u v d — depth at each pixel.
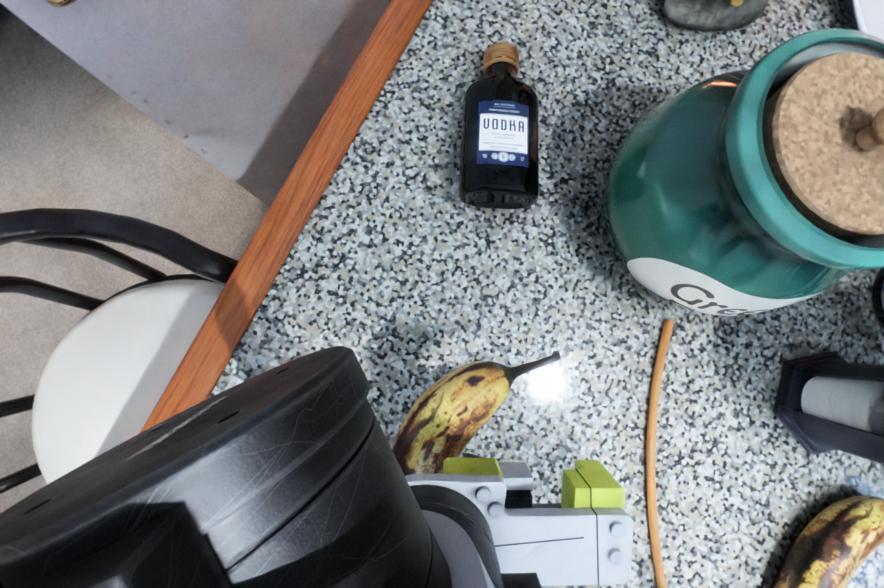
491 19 0.377
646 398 0.350
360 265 0.342
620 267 0.361
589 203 0.365
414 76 0.365
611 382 0.349
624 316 0.357
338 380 0.059
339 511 0.052
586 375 0.348
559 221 0.361
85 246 0.472
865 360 0.371
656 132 0.266
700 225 0.245
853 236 0.236
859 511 0.327
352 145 0.353
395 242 0.347
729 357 0.360
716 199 0.237
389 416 0.331
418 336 0.340
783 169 0.203
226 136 0.951
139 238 0.402
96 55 0.622
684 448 0.348
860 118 0.209
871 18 0.398
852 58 0.212
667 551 0.338
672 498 0.343
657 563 0.329
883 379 0.294
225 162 1.030
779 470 0.353
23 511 0.052
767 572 0.343
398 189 0.352
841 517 0.328
